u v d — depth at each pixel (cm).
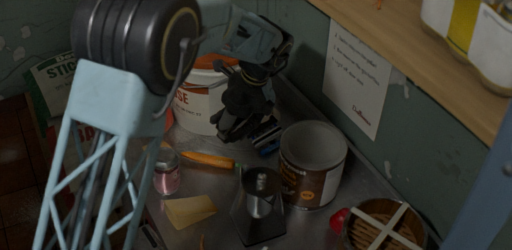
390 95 97.6
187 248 107.1
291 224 107.1
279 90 139.8
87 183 61.7
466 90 52.8
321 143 106.2
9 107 294.8
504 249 70.1
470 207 29.6
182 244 108.2
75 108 54.7
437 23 59.3
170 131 138.5
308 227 105.4
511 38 45.7
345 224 82.8
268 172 102.2
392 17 67.6
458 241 31.3
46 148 248.3
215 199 117.0
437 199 88.3
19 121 288.0
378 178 103.0
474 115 49.3
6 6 261.7
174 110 139.1
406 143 95.5
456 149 80.6
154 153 57.4
